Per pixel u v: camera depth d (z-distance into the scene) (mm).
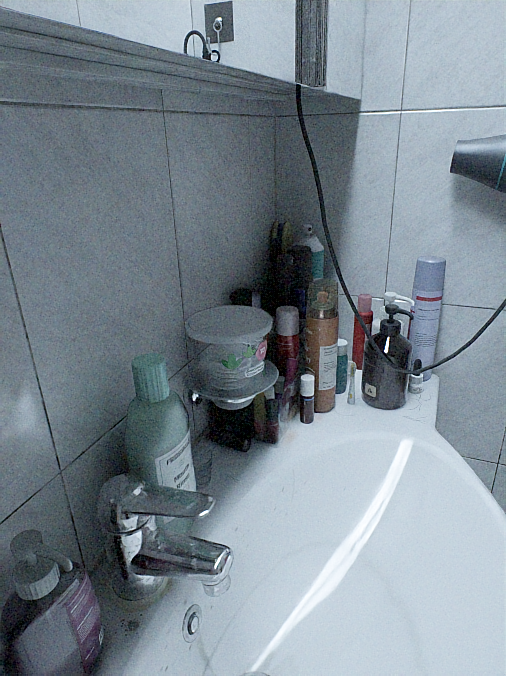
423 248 844
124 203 498
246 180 778
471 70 717
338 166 845
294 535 647
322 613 585
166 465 501
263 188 850
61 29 271
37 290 406
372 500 684
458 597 541
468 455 967
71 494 479
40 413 427
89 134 438
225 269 747
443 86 738
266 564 612
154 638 449
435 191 800
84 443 488
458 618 522
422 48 730
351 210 866
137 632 451
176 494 433
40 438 431
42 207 399
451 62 723
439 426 967
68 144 417
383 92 773
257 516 613
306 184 879
